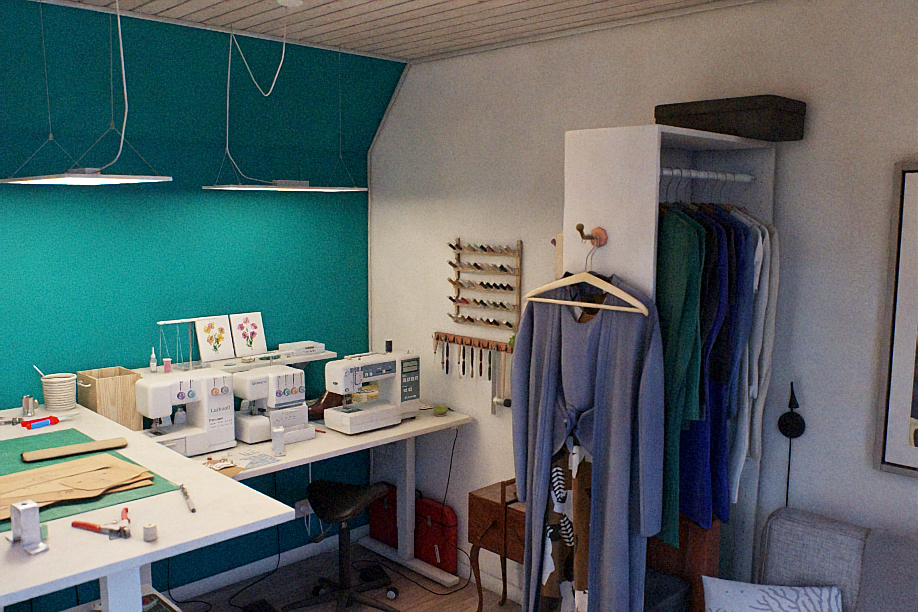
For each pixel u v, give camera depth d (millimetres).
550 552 2429
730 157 2751
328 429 3499
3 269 3021
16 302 3064
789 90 2620
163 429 3125
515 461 2462
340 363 3430
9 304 3047
